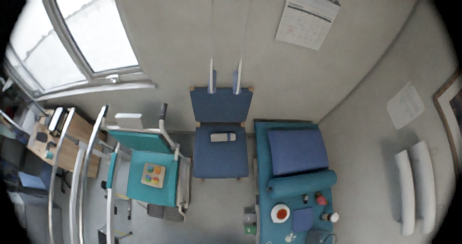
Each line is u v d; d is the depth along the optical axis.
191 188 1.360
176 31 0.563
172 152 1.538
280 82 0.899
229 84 0.926
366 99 0.752
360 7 0.331
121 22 0.495
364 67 0.664
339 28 0.481
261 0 0.438
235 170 1.043
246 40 0.630
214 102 0.940
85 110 1.115
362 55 0.584
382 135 0.590
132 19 0.451
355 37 0.494
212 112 1.028
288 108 1.181
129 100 1.030
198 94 0.875
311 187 0.783
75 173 0.733
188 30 0.567
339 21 0.446
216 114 1.051
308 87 0.926
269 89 0.967
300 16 0.473
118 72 0.820
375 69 0.622
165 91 0.964
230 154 1.100
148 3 0.403
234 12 0.496
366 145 0.739
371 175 0.635
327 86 0.897
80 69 0.646
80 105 1.015
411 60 0.288
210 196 1.338
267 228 0.752
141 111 1.196
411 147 0.332
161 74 0.812
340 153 1.036
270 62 0.753
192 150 1.577
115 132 0.675
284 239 0.704
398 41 0.347
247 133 1.646
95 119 1.322
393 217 0.312
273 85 0.928
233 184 1.425
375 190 0.558
